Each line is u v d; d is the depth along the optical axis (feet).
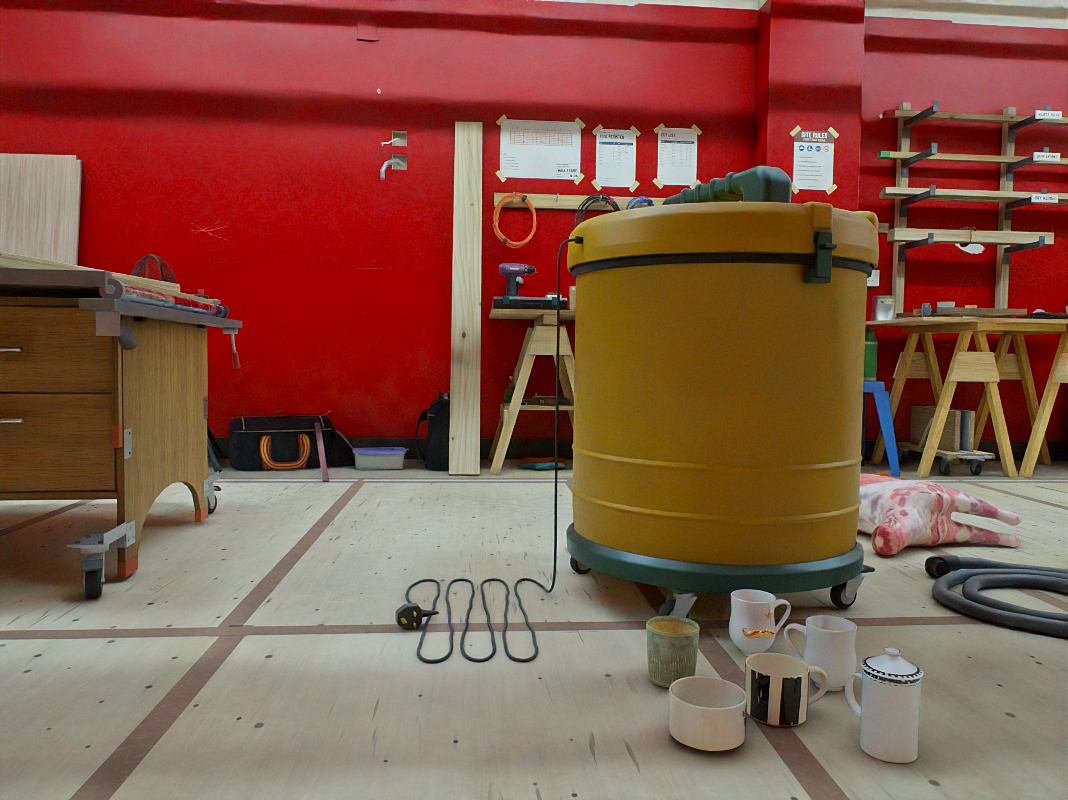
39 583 5.988
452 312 12.240
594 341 5.506
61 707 3.924
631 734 3.729
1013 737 3.754
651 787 3.272
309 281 13.100
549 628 5.154
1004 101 13.970
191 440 7.681
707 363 4.961
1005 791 3.280
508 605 5.623
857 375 5.342
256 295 13.038
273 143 12.935
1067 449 14.398
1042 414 12.223
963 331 12.073
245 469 11.759
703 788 3.270
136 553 6.254
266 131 12.916
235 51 12.809
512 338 13.440
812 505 5.074
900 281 13.825
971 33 13.854
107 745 3.554
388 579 6.227
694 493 5.020
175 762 3.416
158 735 3.650
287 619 5.262
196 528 7.915
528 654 4.708
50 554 6.835
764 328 4.918
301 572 6.389
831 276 5.047
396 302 13.241
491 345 13.415
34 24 12.526
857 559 5.385
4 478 5.875
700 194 5.934
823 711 4.002
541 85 13.259
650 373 5.120
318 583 6.092
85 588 5.556
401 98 13.073
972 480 11.845
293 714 3.884
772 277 4.906
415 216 13.193
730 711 3.525
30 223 12.467
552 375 13.532
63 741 3.585
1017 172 14.060
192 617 5.274
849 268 5.135
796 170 13.107
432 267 13.262
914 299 14.018
